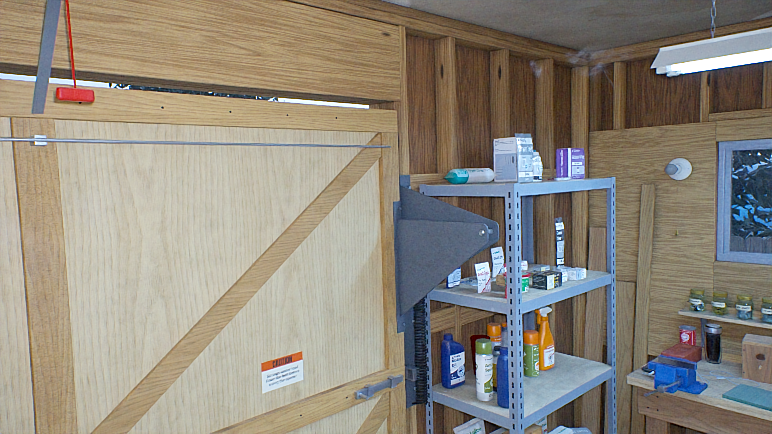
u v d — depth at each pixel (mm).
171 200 1585
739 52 1601
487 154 2748
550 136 2972
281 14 1813
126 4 1490
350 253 2045
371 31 2080
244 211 1743
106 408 1490
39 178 1343
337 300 2011
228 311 1698
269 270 1791
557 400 2189
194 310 1643
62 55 1392
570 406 3404
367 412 2132
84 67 1426
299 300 1897
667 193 2970
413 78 2371
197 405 1662
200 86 1700
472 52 2637
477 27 2512
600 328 3195
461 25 2435
